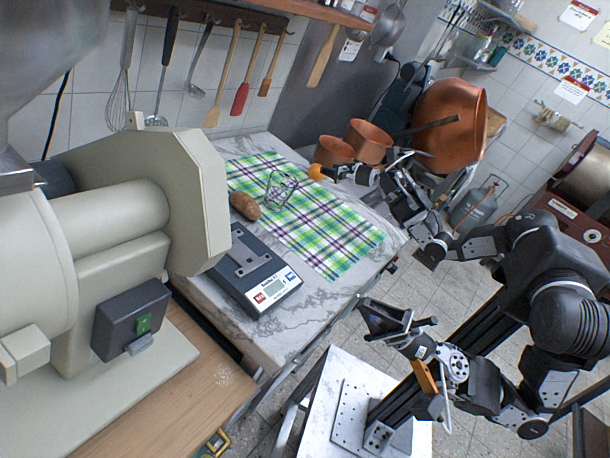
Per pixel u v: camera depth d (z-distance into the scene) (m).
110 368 0.636
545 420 0.716
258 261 0.837
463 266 3.240
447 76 3.139
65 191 0.644
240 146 1.291
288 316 0.810
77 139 0.871
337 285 0.952
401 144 2.186
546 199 2.963
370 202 1.747
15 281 0.339
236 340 0.757
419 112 1.866
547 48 3.147
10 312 0.342
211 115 1.092
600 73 3.020
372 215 1.304
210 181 0.521
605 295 3.003
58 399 0.573
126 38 0.750
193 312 0.862
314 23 1.281
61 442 0.536
